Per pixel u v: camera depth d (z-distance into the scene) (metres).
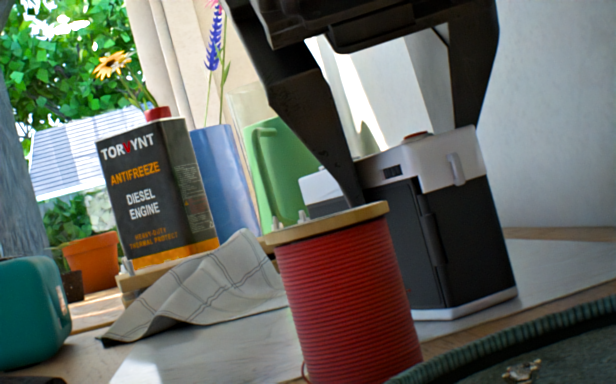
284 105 0.400
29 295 0.670
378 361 0.286
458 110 0.415
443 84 0.419
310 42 1.593
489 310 0.388
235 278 0.741
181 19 1.952
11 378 0.437
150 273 0.963
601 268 0.401
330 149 0.411
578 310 0.184
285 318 0.569
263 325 0.564
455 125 0.418
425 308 0.406
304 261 0.293
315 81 0.398
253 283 0.749
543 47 0.592
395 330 0.290
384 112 1.143
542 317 0.185
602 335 0.175
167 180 1.377
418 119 0.980
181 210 1.370
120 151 1.413
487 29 0.402
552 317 0.184
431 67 0.430
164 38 1.960
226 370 0.430
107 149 1.424
